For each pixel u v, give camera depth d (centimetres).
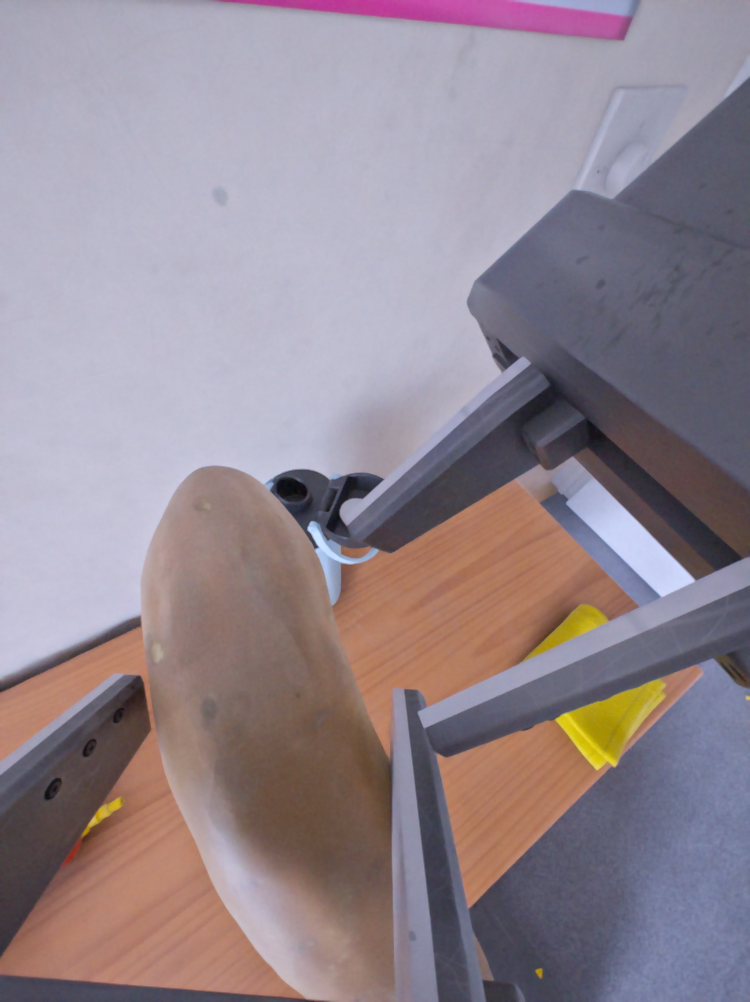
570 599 48.8
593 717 39.0
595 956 87.8
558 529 54.9
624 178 28.3
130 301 19.7
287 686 8.2
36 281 17.2
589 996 84.3
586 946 88.6
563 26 20.1
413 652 43.8
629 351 5.1
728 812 104.9
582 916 91.4
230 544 9.6
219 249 20.0
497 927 77.7
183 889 31.7
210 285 21.2
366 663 42.8
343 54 16.7
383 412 39.5
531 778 37.7
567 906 92.2
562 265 6.2
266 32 15.0
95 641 45.0
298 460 38.2
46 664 43.2
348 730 8.5
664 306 5.0
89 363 21.0
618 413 5.6
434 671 42.8
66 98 13.7
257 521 10.4
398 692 9.3
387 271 26.5
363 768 8.5
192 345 23.3
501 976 74.0
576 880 94.9
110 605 40.7
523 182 26.7
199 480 11.7
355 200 21.7
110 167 15.6
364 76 17.6
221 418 28.9
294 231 21.3
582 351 5.5
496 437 7.9
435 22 17.5
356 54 16.9
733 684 124.5
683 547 7.1
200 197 17.9
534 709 5.7
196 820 7.5
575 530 155.0
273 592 9.2
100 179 15.8
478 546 52.4
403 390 38.4
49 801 7.0
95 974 28.9
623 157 27.9
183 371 24.3
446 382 41.4
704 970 87.7
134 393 23.7
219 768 7.3
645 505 7.5
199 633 8.5
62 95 13.6
